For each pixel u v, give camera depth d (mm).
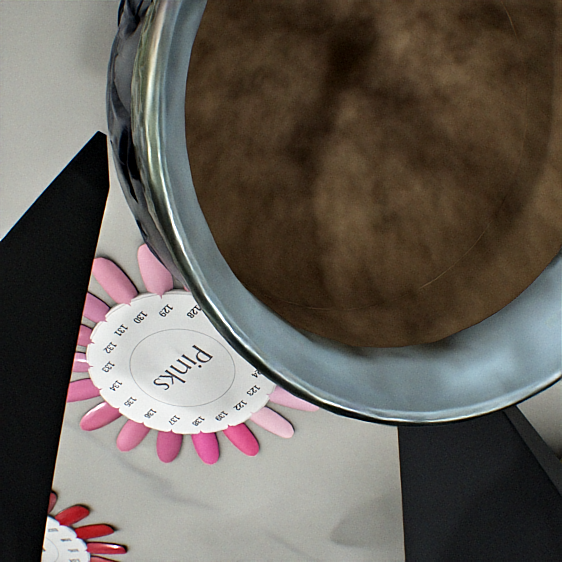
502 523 112
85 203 80
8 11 165
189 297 218
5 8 164
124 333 226
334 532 301
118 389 241
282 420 254
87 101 181
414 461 130
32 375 53
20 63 173
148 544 304
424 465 128
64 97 180
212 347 231
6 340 54
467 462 120
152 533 299
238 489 280
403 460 132
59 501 284
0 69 174
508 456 114
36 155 190
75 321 62
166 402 246
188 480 276
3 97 179
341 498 286
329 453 268
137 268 214
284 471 274
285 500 286
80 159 88
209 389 242
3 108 181
